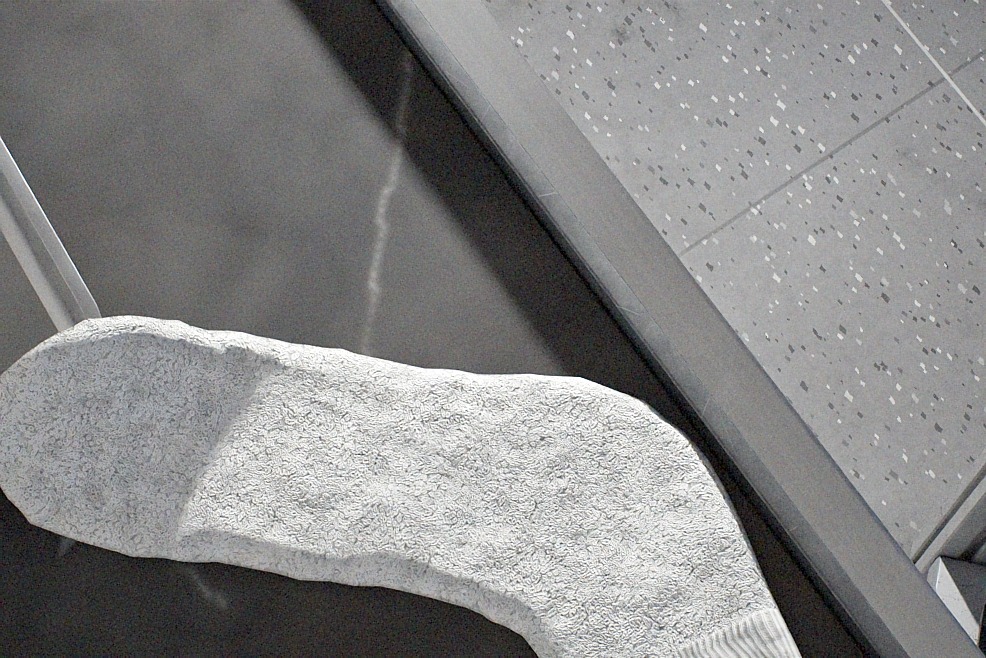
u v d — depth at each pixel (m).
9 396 0.772
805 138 1.899
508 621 0.784
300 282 0.828
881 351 1.840
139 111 0.848
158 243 0.832
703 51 1.923
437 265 0.830
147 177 0.840
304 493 0.794
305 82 0.853
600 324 0.824
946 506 1.644
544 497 0.795
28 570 0.792
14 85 0.851
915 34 1.931
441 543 0.789
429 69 0.855
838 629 0.790
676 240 1.868
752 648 0.779
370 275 0.829
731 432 0.801
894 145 1.898
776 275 1.860
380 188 0.840
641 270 0.865
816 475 0.840
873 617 0.781
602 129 1.899
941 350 1.841
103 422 0.787
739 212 1.877
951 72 1.921
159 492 0.792
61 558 0.794
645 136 1.898
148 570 0.793
